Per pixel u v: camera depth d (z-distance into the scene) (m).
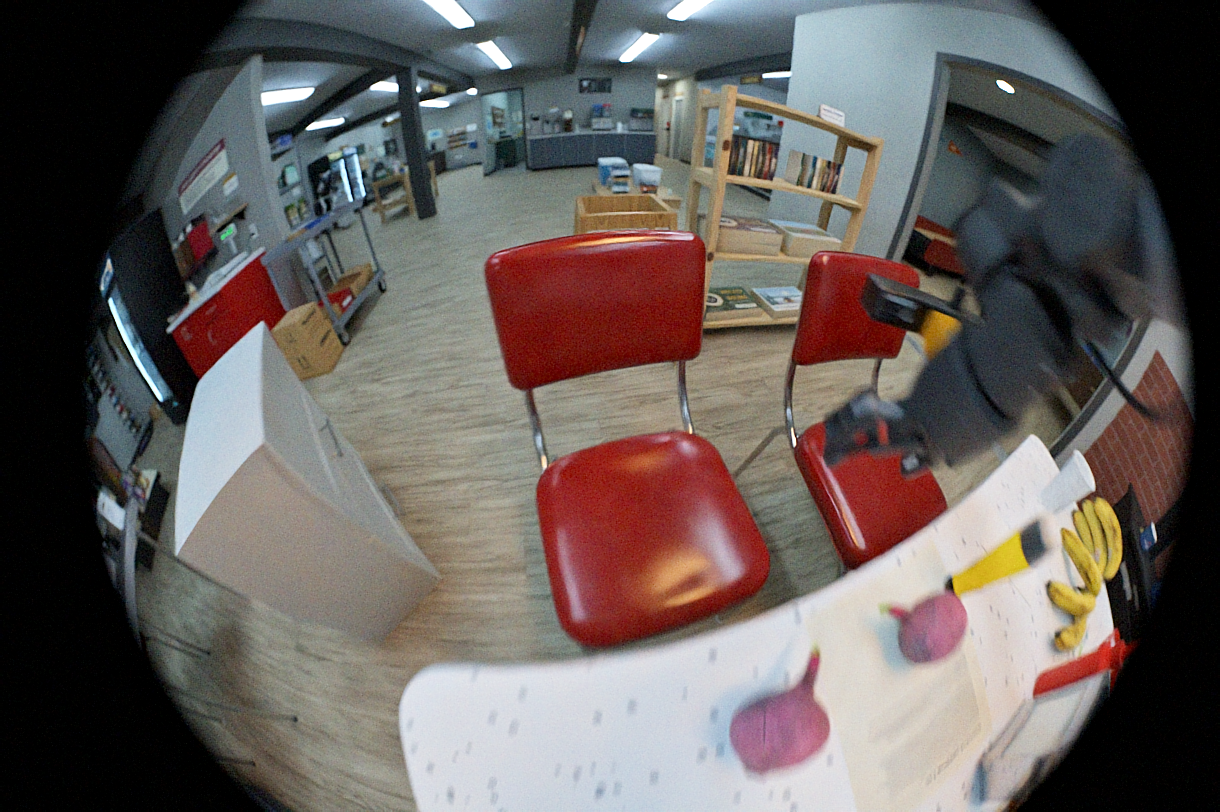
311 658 0.487
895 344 0.695
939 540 0.255
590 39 3.150
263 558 0.288
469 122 8.401
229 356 0.440
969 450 0.121
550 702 0.174
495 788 0.108
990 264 0.094
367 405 1.320
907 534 0.511
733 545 0.524
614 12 2.091
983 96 1.007
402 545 0.734
